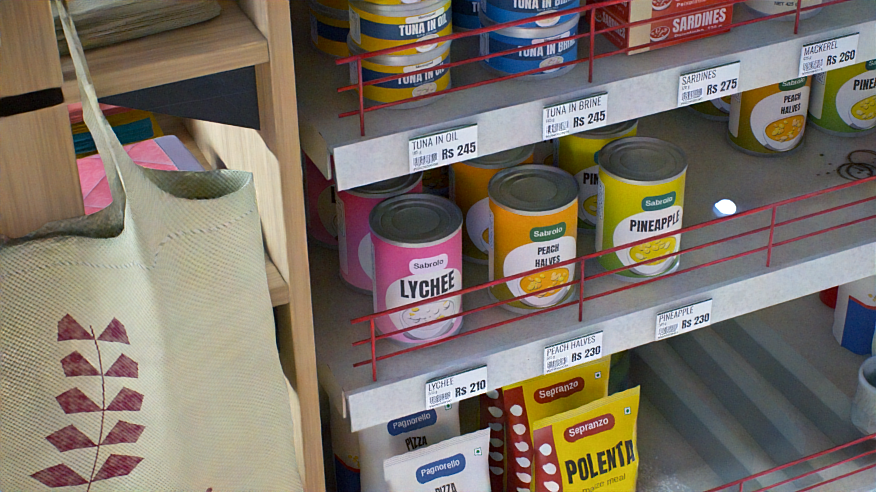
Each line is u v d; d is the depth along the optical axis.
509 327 1.468
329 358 1.434
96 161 1.313
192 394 1.163
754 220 1.612
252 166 1.243
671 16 1.339
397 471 1.555
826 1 1.458
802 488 1.791
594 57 1.328
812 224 1.604
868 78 1.710
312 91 1.330
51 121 1.074
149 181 1.079
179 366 1.141
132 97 1.133
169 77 1.094
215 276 1.142
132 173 1.068
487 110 1.295
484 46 1.351
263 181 1.222
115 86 1.081
